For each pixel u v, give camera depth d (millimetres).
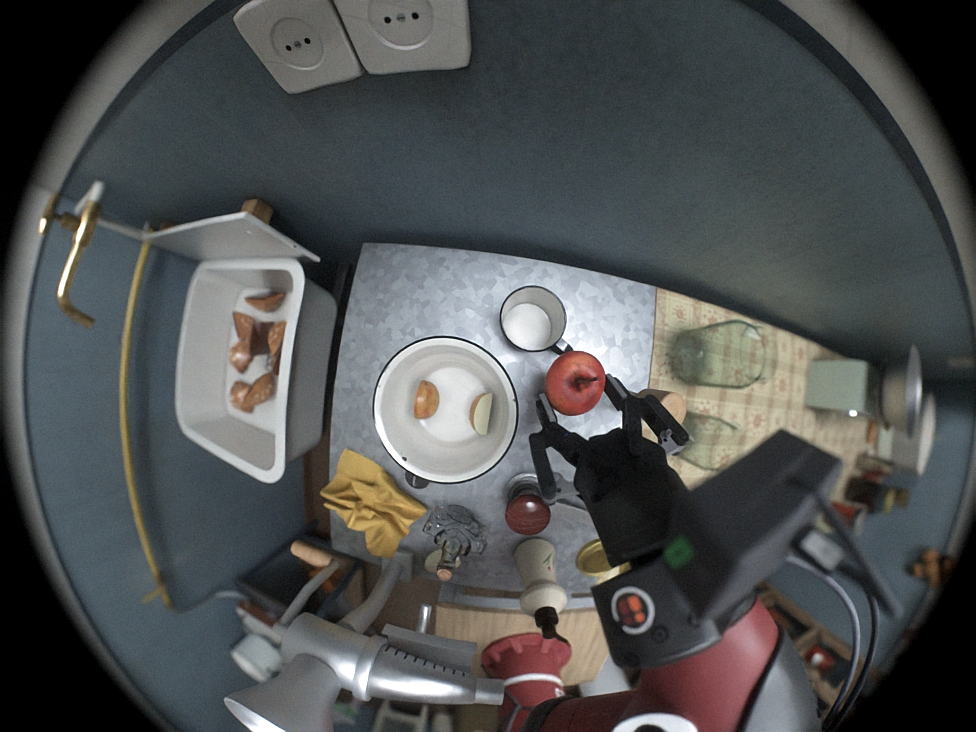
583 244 360
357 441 390
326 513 1178
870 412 237
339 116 156
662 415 198
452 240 418
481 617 366
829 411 326
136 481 283
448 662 188
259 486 811
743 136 109
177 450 443
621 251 353
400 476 387
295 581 940
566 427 390
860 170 63
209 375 490
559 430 211
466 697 131
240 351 522
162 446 390
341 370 395
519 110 154
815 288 237
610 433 200
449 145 201
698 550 54
